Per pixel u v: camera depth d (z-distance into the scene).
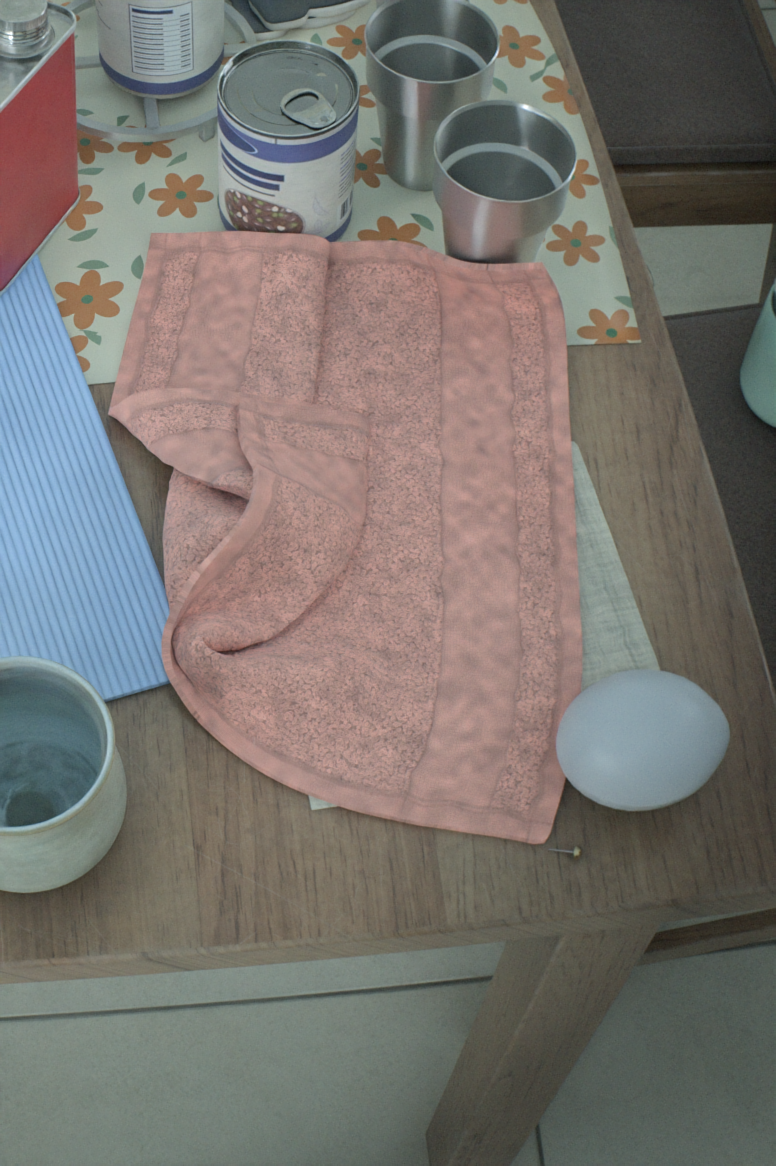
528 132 0.933
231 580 0.854
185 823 0.812
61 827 0.743
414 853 0.790
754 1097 1.393
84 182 1.056
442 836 0.794
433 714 0.822
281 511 0.849
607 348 0.947
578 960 0.928
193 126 1.050
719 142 1.443
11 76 0.929
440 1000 1.483
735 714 0.811
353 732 0.818
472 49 0.992
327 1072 1.457
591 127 1.046
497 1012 1.084
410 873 0.785
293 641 0.852
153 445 0.915
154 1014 1.505
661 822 0.784
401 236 1.007
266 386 0.938
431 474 0.904
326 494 0.874
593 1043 1.442
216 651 0.835
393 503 0.896
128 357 0.969
